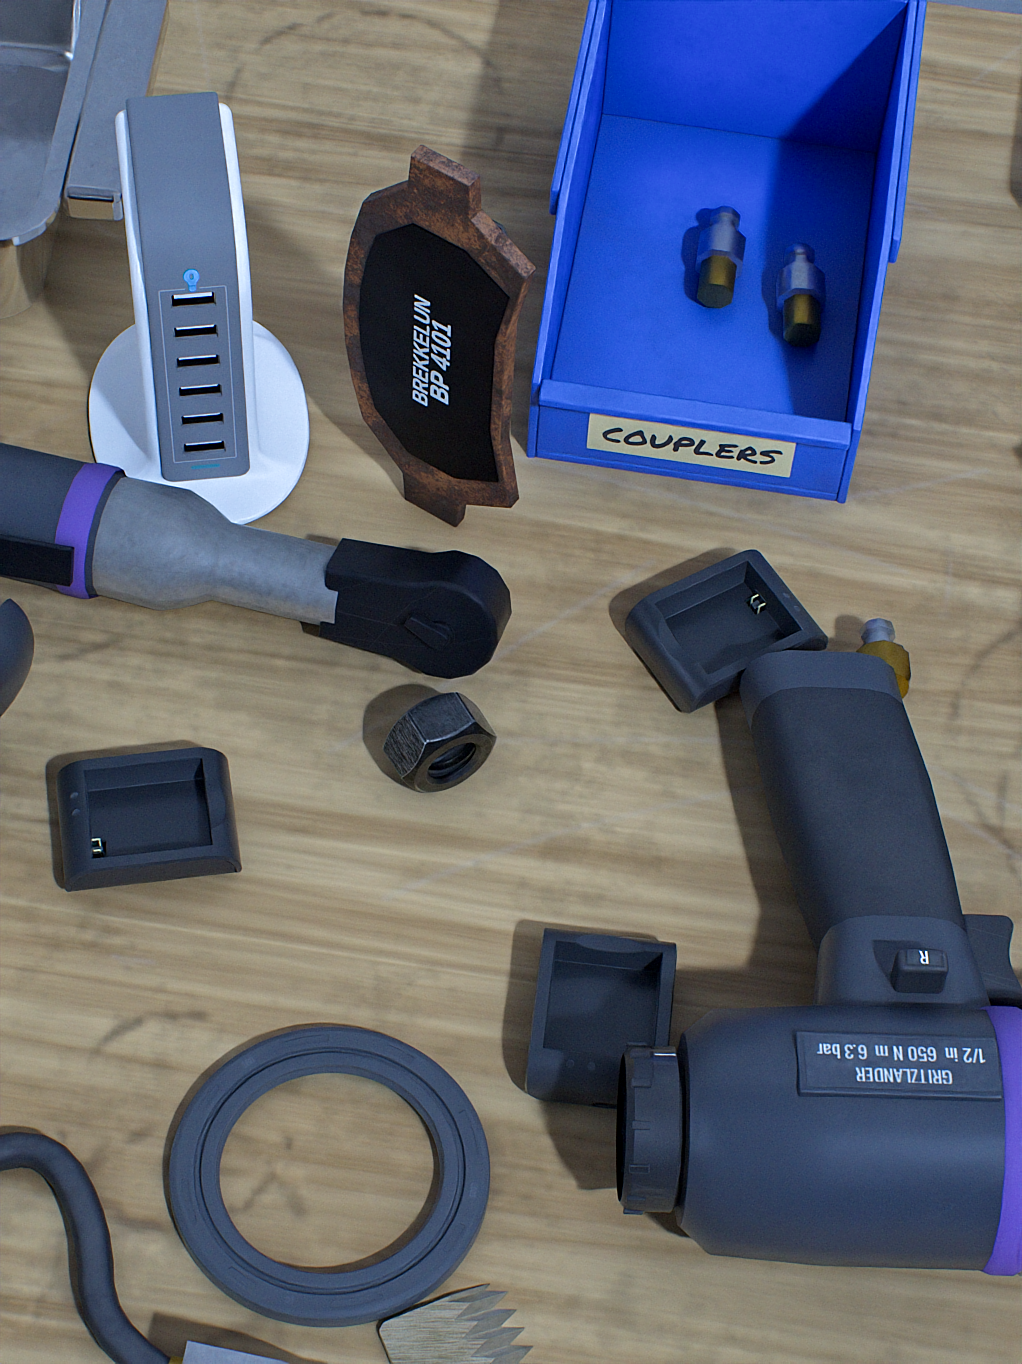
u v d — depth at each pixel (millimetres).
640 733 878
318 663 887
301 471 927
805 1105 734
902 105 929
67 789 839
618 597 906
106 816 845
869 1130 733
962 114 1034
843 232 994
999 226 1004
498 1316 769
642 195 1000
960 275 990
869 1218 737
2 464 876
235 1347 762
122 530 868
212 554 871
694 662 872
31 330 958
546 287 904
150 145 842
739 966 834
